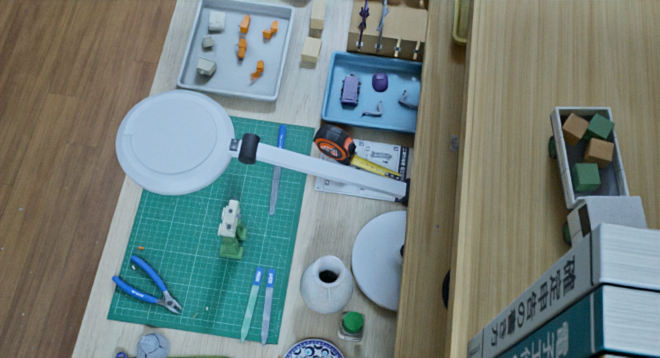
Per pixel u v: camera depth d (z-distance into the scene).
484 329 0.398
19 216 1.893
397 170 1.197
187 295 1.090
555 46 0.538
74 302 1.800
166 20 2.186
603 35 0.544
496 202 0.480
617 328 0.233
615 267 0.242
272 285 1.099
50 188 1.931
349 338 1.054
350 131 1.227
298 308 1.090
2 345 1.747
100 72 2.096
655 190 0.489
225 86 1.252
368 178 0.868
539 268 0.461
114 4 2.204
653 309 0.236
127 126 0.833
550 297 0.291
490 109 0.511
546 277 0.300
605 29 0.547
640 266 0.242
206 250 1.122
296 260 1.123
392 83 1.269
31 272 1.829
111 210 1.911
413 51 1.269
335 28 1.319
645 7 0.558
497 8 0.551
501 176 0.489
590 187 0.462
